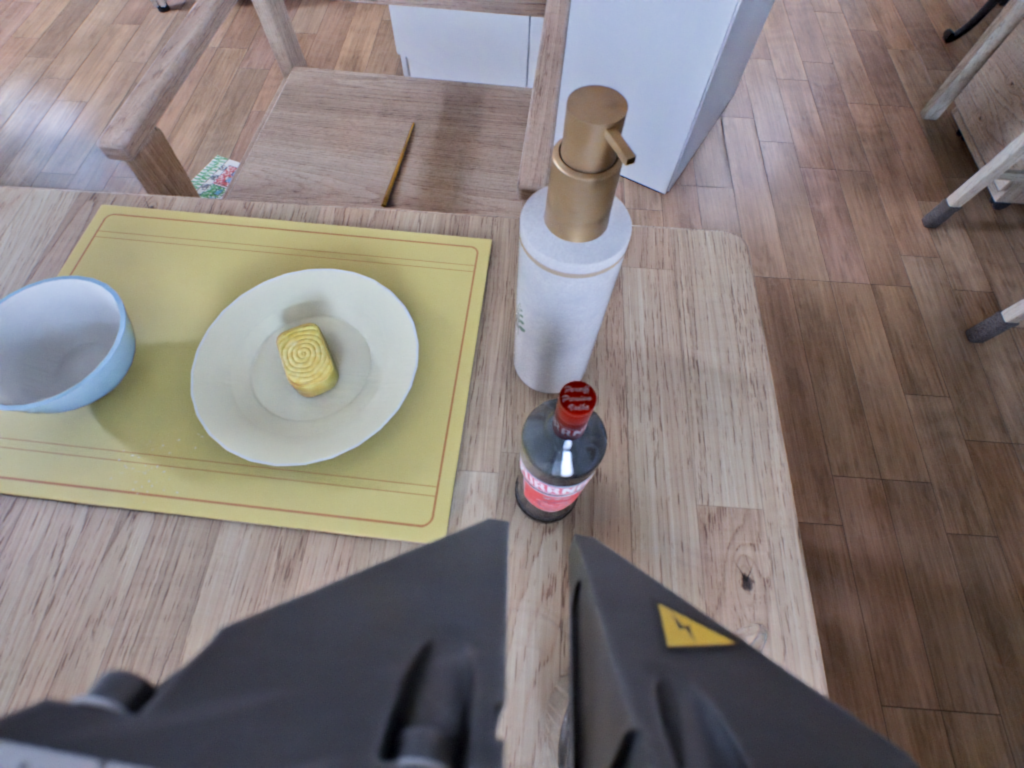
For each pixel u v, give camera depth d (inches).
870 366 47.73
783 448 13.96
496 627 2.56
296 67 32.52
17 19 71.05
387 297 14.99
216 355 14.18
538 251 9.62
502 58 54.85
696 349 15.29
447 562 3.15
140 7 72.62
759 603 12.17
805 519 41.31
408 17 57.38
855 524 41.18
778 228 55.27
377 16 72.19
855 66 68.36
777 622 11.99
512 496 13.25
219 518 12.77
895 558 40.03
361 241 16.80
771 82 66.57
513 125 30.27
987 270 53.03
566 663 11.56
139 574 12.29
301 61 33.69
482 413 14.29
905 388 46.74
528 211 10.03
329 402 13.94
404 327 14.57
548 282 10.14
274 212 17.54
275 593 12.15
